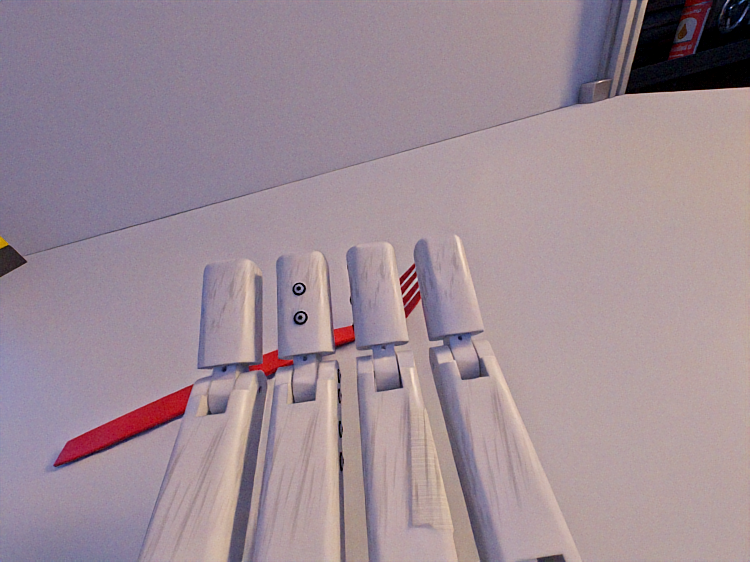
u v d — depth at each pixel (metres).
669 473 0.083
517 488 0.051
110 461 0.125
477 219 0.248
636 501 0.080
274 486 0.053
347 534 0.087
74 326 0.238
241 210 0.447
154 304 0.241
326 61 0.468
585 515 0.079
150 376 0.166
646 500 0.079
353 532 0.087
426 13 0.469
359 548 0.083
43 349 0.217
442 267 0.076
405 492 0.051
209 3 0.401
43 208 0.471
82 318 0.247
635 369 0.110
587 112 0.520
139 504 0.107
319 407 0.062
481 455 0.054
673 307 0.130
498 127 0.577
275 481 0.053
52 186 0.459
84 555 0.097
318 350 0.069
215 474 0.054
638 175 0.254
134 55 0.408
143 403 0.149
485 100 0.563
